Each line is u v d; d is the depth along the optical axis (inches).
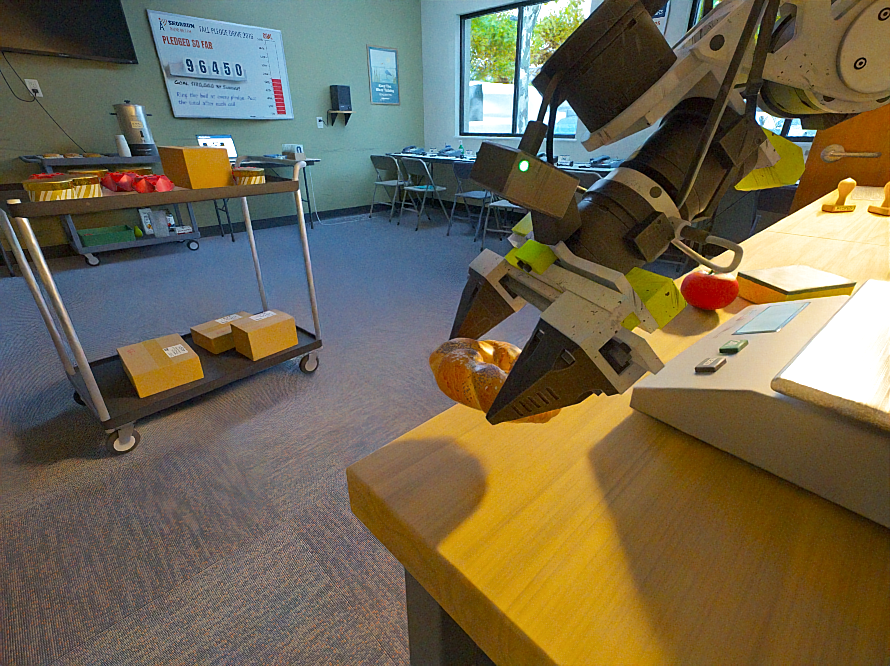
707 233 9.40
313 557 48.72
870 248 31.05
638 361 8.04
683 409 11.87
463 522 9.78
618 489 10.69
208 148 65.33
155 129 161.67
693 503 10.33
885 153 63.36
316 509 54.67
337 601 44.32
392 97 223.71
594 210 10.35
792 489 10.76
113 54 146.38
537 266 10.34
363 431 68.38
